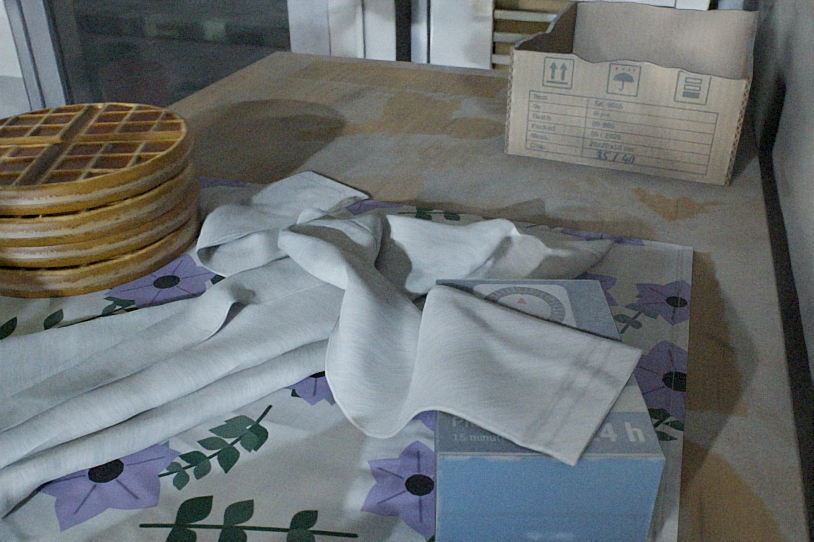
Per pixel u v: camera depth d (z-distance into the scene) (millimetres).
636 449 280
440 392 307
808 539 318
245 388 390
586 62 639
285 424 383
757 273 511
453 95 863
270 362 415
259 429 380
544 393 306
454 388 306
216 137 750
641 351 329
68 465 341
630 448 281
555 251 497
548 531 298
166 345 428
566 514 293
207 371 394
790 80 716
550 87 661
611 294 488
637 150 656
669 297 484
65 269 485
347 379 394
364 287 424
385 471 355
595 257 509
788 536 319
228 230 542
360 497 341
